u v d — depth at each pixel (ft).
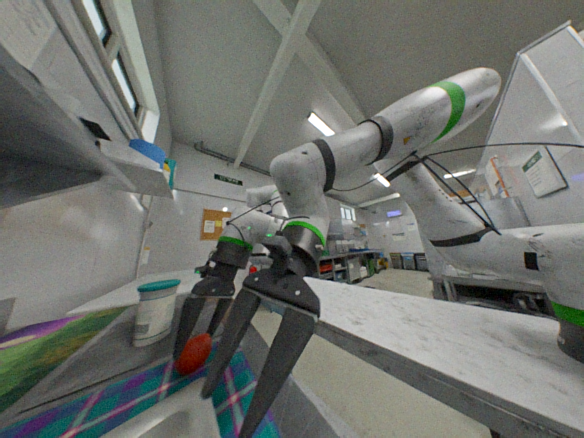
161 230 5.800
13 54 1.159
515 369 0.671
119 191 2.984
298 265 0.651
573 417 0.472
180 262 5.986
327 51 4.694
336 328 1.127
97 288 2.604
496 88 0.776
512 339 0.873
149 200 4.621
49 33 1.394
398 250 17.367
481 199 6.334
